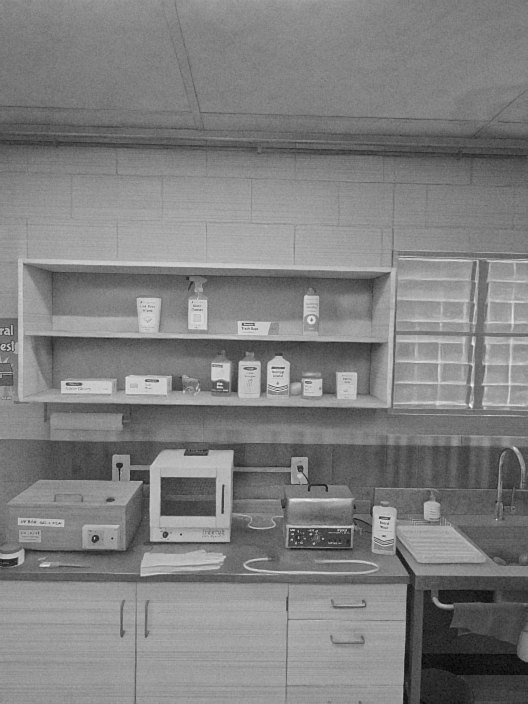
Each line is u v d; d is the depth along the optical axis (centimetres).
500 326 233.5
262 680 177.8
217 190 226.5
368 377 230.7
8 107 202.6
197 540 196.5
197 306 208.3
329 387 230.5
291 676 178.0
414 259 231.0
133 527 200.3
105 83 182.1
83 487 206.1
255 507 231.9
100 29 149.0
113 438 231.0
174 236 227.1
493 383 244.6
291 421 232.5
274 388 206.3
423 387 234.1
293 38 151.6
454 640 239.6
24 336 199.0
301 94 187.5
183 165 225.6
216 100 193.8
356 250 229.3
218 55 161.9
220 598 176.0
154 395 206.2
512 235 230.6
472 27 144.2
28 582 174.1
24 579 171.9
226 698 177.9
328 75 173.1
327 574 174.7
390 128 217.1
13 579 171.8
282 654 177.5
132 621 175.7
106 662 176.2
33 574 171.9
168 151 225.1
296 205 227.6
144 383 206.1
